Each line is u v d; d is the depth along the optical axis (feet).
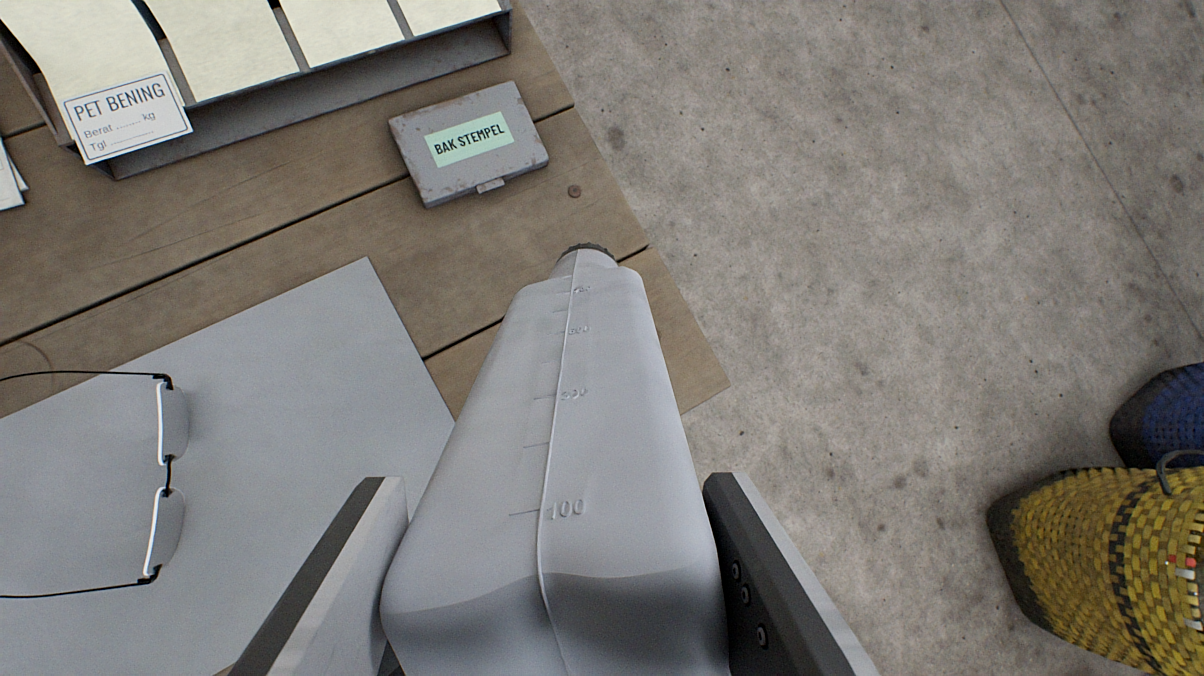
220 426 1.403
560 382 0.498
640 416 0.417
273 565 1.381
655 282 1.672
